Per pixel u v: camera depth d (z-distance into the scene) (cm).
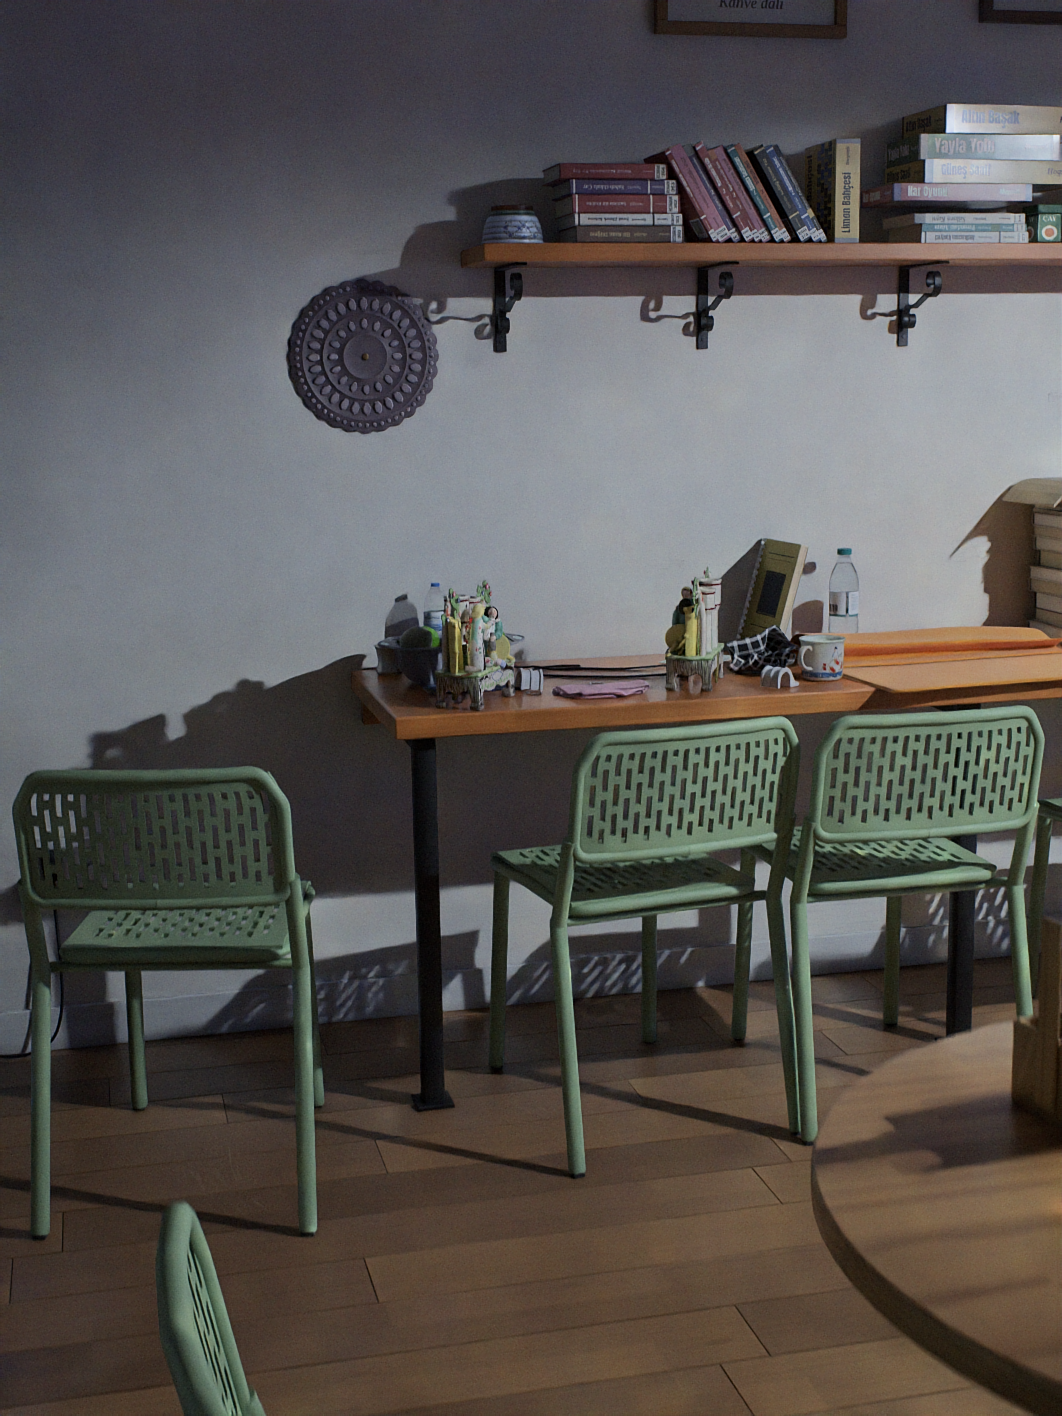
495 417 371.9
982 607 405.1
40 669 359.3
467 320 367.1
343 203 357.5
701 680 354.1
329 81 352.9
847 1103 149.5
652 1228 290.5
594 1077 353.0
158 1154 321.4
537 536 378.3
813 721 400.2
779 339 383.2
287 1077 355.7
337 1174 312.1
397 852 383.0
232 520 363.0
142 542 359.7
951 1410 238.5
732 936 404.6
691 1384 245.6
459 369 368.5
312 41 350.8
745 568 390.3
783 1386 244.8
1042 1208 130.3
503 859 342.8
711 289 377.9
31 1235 291.7
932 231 365.2
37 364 349.2
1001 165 365.9
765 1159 315.1
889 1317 120.2
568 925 313.3
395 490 369.7
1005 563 404.5
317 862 379.3
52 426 351.9
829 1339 256.4
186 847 278.2
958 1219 128.9
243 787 275.6
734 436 384.6
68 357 350.4
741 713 336.6
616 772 391.5
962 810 316.9
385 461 368.2
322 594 369.8
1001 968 412.6
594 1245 285.2
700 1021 382.4
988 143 365.0
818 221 368.2
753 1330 259.1
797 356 384.8
